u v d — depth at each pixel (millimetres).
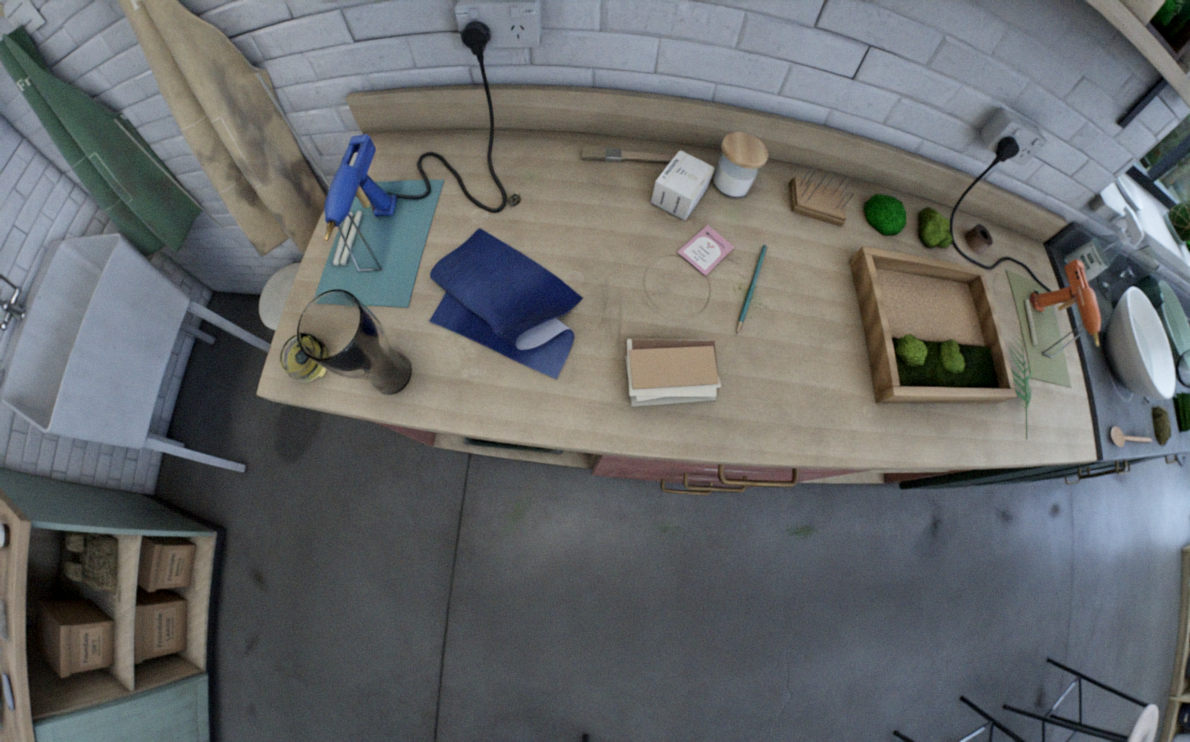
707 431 512
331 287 591
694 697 1077
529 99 635
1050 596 1034
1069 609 984
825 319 566
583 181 654
